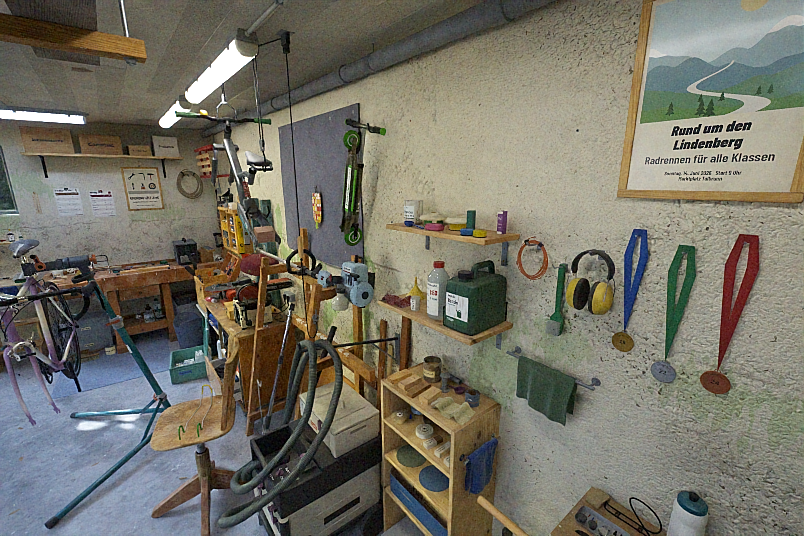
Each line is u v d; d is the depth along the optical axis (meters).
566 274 1.194
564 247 1.186
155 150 4.096
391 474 1.773
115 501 2.127
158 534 1.928
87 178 3.970
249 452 2.505
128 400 3.101
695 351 0.950
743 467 0.908
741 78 0.797
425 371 1.656
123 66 1.996
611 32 0.988
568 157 1.131
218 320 2.959
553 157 1.169
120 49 0.751
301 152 2.590
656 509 1.087
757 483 0.891
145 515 2.037
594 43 1.024
